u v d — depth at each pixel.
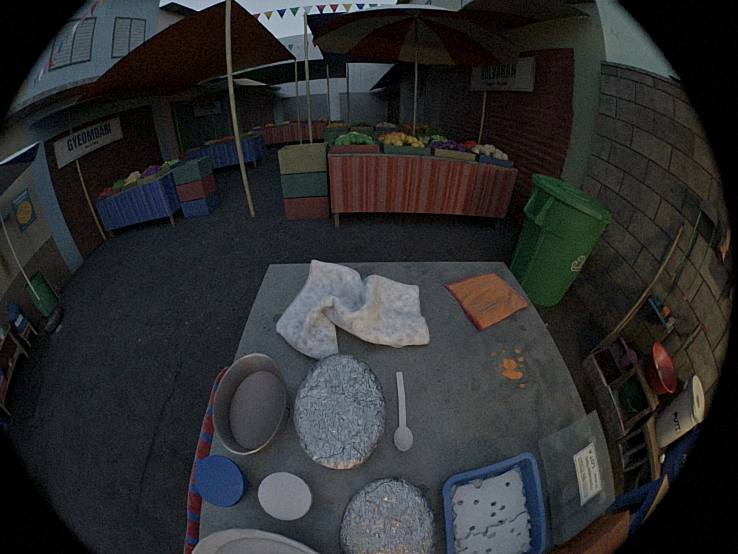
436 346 0.358
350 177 1.955
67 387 0.696
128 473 0.498
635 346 0.723
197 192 2.581
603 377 0.765
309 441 0.214
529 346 0.336
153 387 0.960
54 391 0.589
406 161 1.850
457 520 0.145
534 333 0.356
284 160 2.078
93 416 0.654
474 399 0.280
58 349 0.906
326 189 2.277
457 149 1.850
